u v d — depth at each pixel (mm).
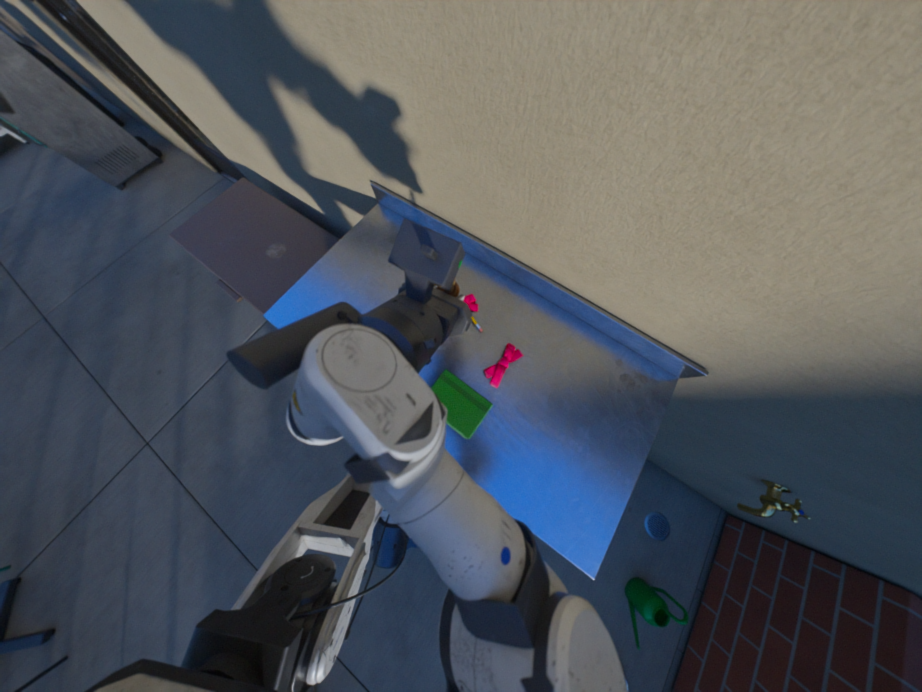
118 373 1362
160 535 1105
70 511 1137
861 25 128
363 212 781
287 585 309
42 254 1650
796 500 570
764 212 216
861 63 136
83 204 1802
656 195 258
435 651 971
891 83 135
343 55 342
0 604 987
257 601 278
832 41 136
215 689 180
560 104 242
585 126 245
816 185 184
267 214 1035
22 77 1314
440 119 338
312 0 300
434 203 514
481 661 138
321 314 175
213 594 1033
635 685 929
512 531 165
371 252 585
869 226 184
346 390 117
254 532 1110
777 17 140
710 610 968
